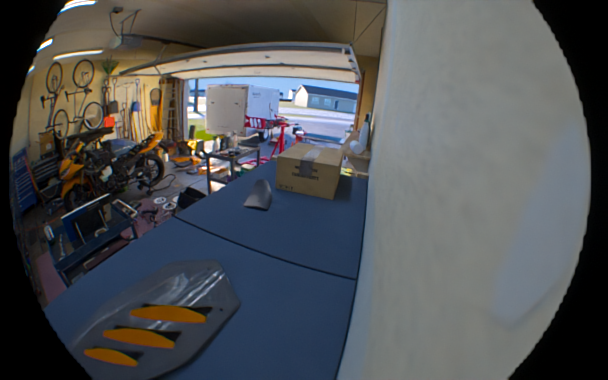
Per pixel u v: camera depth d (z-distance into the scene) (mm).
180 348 215
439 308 79
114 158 2303
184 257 431
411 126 255
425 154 177
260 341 276
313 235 585
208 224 572
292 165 805
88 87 2811
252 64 3453
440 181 129
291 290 394
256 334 288
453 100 118
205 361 218
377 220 413
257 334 288
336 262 486
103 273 303
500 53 54
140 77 4214
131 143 3506
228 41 3396
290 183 832
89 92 2886
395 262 195
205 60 2950
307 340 287
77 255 717
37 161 1559
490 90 68
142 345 186
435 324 75
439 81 149
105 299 247
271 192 819
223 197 736
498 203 58
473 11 68
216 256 457
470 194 84
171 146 5052
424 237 136
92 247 846
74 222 773
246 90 5868
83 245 776
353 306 374
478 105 82
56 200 1873
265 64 3394
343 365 228
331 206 759
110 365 113
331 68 3090
